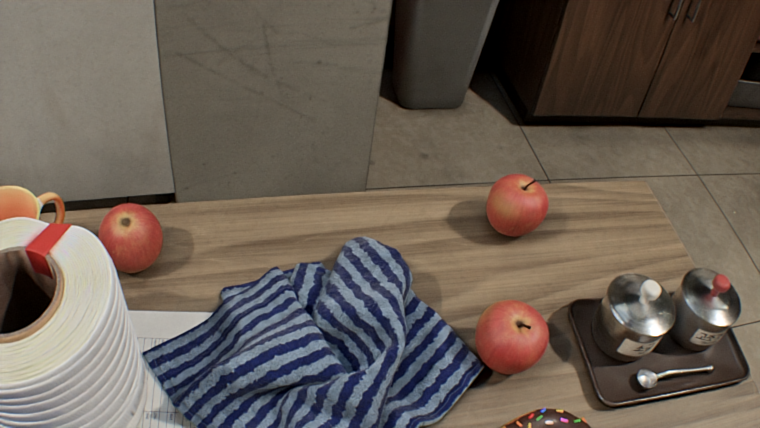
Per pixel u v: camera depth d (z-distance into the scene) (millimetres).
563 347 611
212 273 630
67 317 407
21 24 1149
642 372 586
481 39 1853
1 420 399
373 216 704
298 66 856
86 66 1269
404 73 1939
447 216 715
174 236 656
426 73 1924
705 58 1875
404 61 1909
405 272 584
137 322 580
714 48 1847
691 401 578
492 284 656
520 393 573
